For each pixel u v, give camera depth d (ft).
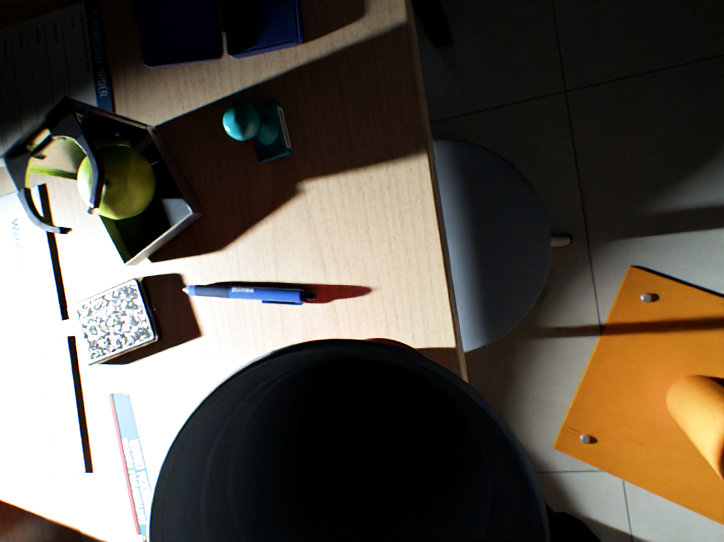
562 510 3.763
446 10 3.846
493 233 2.383
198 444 0.372
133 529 1.827
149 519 0.346
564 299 3.695
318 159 1.564
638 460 3.563
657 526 3.583
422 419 0.686
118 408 1.796
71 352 1.877
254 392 0.390
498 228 2.375
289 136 1.588
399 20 1.473
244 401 0.391
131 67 1.746
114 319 1.770
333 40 1.533
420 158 1.473
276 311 1.628
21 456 1.960
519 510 0.355
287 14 1.537
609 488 3.663
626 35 3.504
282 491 0.523
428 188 1.470
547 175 3.691
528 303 2.363
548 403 3.759
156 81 1.720
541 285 2.349
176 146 1.708
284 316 1.620
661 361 3.494
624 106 3.527
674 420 3.487
